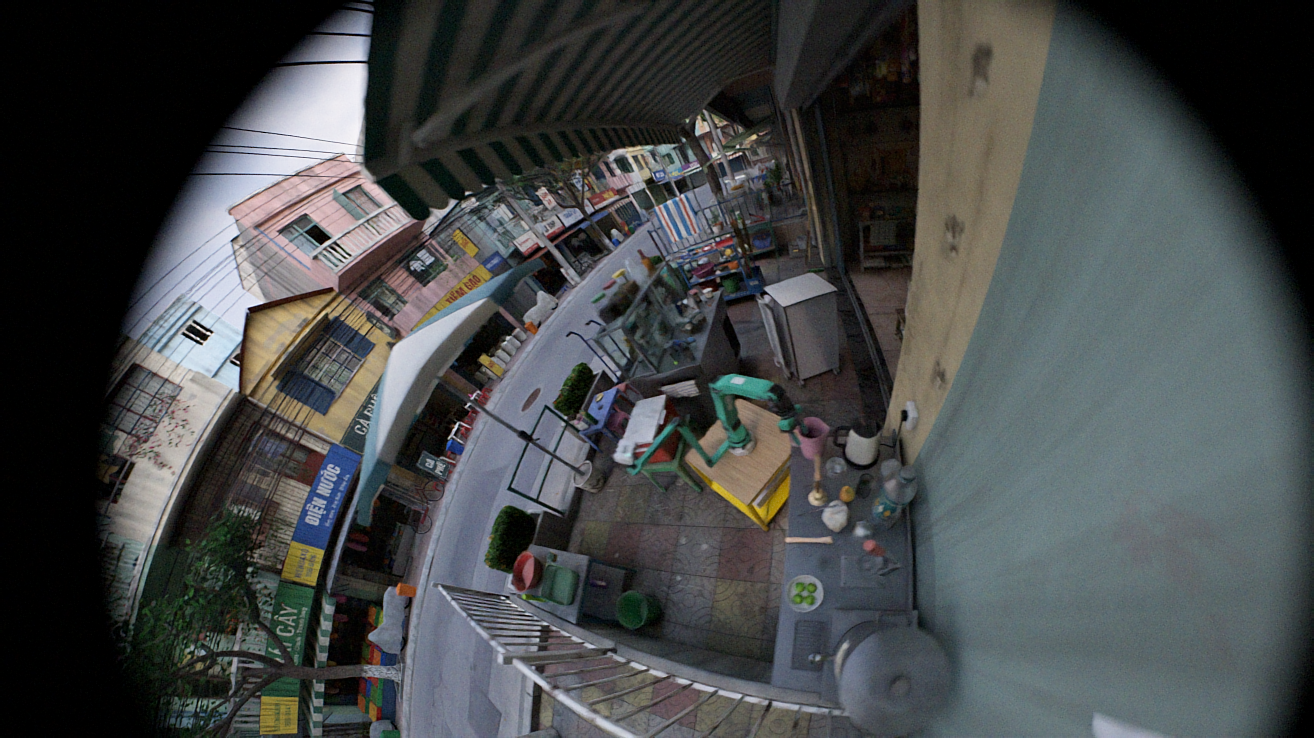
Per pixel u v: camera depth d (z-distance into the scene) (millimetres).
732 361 2300
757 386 870
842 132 1306
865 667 453
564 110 452
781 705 974
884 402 1939
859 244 2588
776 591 1745
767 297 1637
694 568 2031
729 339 2557
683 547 2135
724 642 1732
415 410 671
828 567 1012
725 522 2082
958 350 453
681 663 1316
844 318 2471
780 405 842
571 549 2625
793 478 1213
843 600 941
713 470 1610
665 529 2264
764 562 1853
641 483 2571
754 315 3039
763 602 1748
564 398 2657
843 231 2554
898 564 709
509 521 2094
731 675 1214
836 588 969
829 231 2481
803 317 1662
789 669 912
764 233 3545
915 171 1444
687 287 4018
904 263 2445
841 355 2285
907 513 908
